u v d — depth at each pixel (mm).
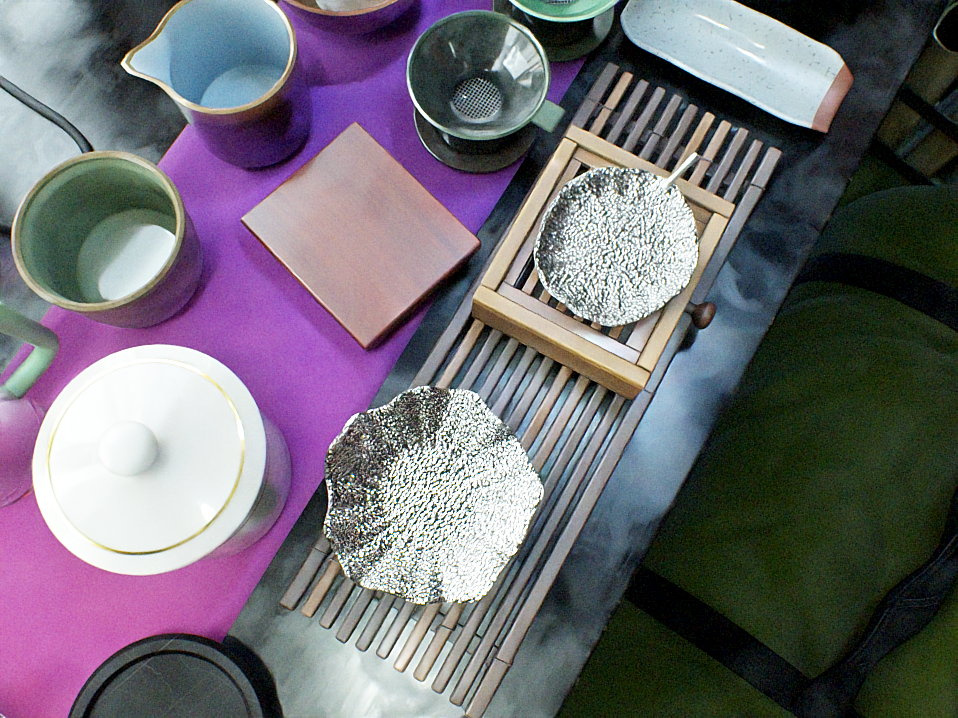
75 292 470
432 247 472
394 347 491
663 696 610
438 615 452
